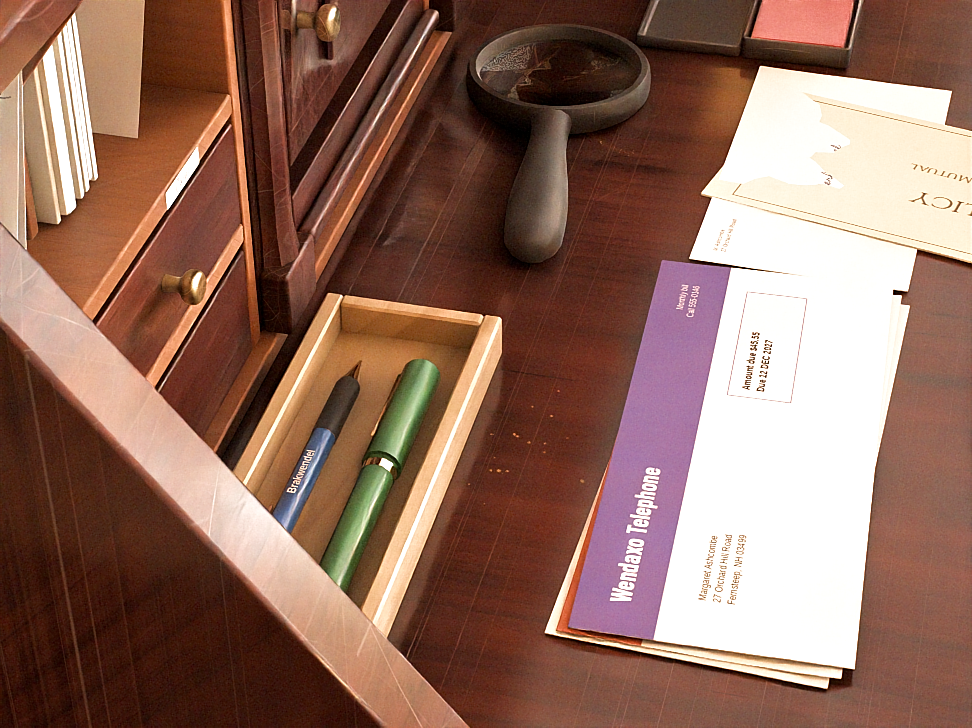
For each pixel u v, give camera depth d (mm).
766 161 922
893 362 805
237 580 412
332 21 791
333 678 423
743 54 995
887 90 968
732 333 815
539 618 697
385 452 737
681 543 720
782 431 768
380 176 915
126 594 423
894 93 966
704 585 703
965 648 685
